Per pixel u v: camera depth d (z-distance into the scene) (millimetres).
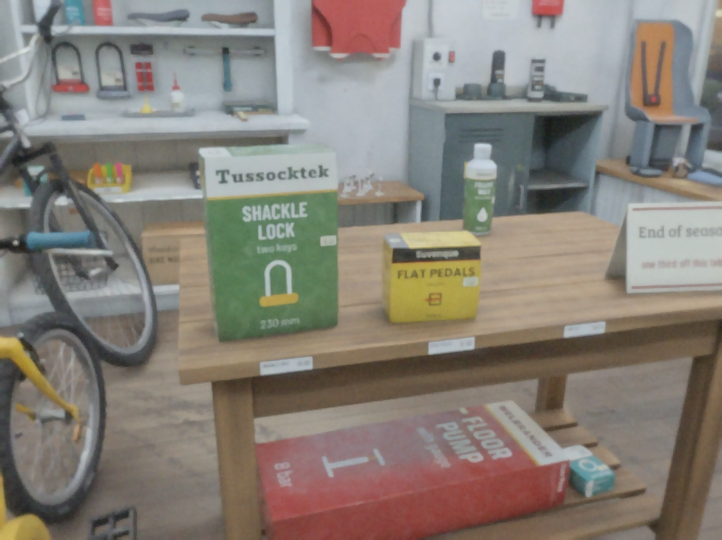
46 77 2826
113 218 2482
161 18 2696
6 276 2671
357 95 3237
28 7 2683
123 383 2167
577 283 1101
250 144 3164
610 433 1903
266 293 867
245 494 921
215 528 1516
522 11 3321
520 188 3105
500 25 3315
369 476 1214
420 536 1217
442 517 1218
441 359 946
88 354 1692
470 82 3375
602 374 2250
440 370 953
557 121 3471
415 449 1297
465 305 941
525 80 3455
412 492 1174
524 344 979
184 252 1250
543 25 3378
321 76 3157
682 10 3182
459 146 2944
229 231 822
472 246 910
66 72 2809
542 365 1002
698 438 1148
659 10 3276
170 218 3181
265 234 839
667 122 2874
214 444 1838
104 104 2925
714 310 1009
